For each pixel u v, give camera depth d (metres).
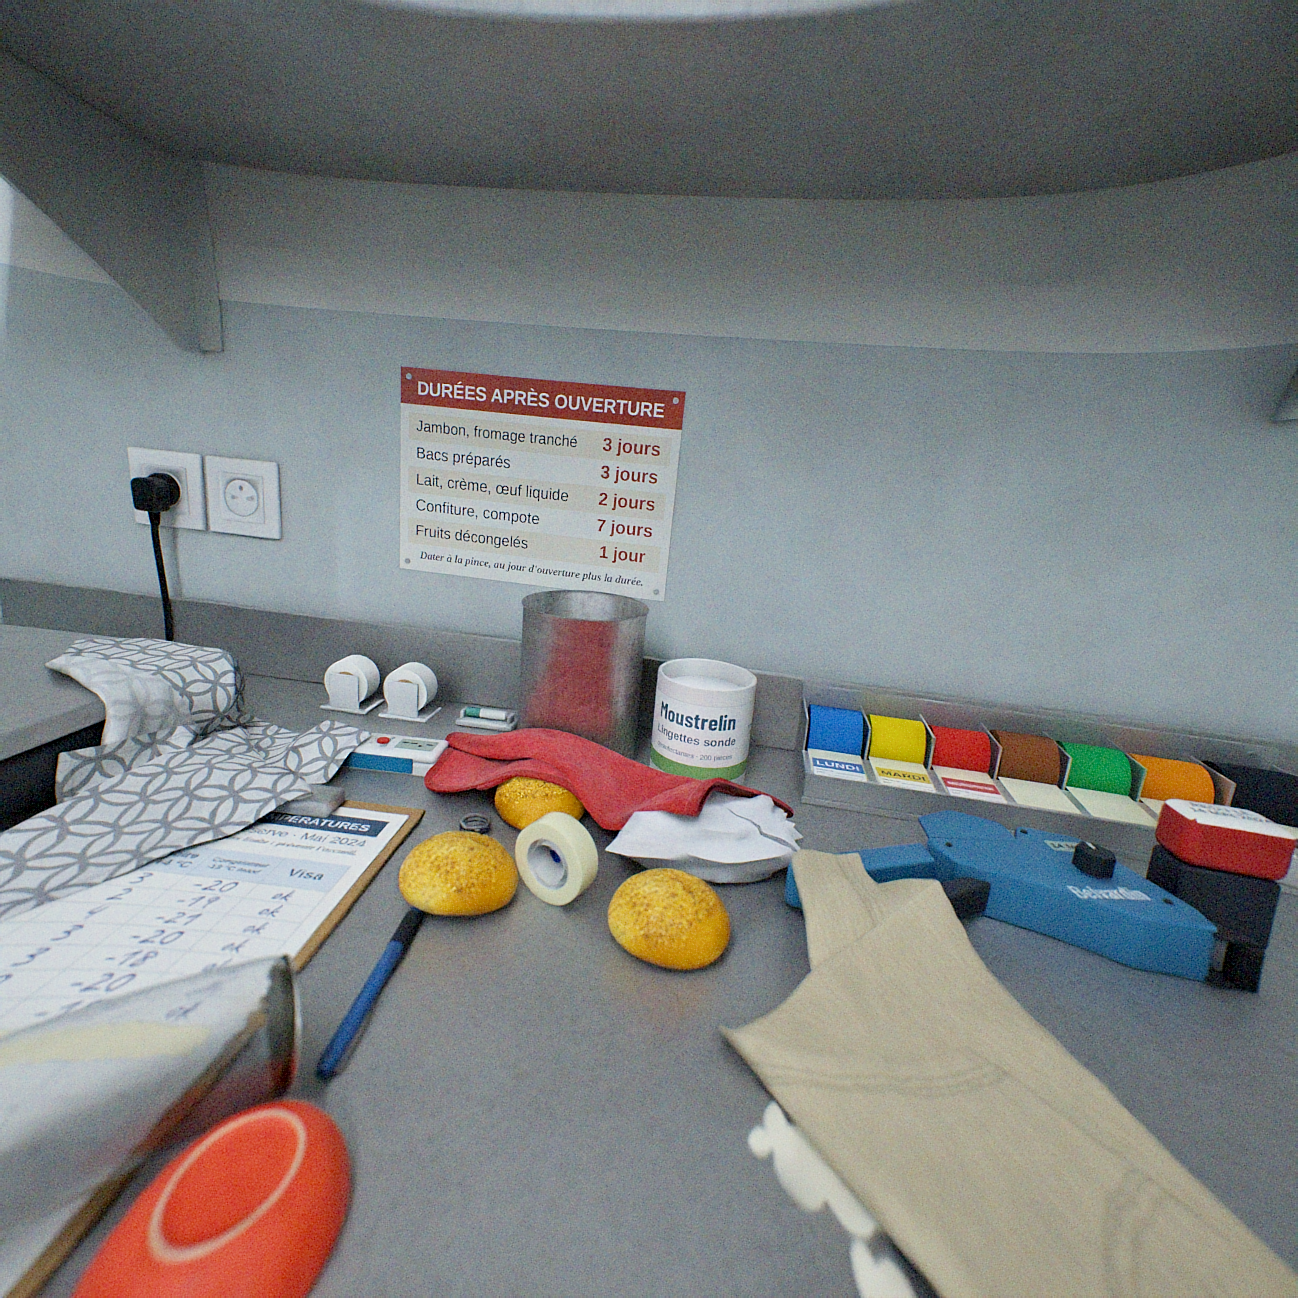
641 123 0.536
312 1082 0.355
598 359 0.731
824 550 0.735
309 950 0.430
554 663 0.643
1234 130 0.565
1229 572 0.681
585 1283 0.290
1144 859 0.619
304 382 0.789
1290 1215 0.373
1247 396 0.651
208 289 0.779
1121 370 0.659
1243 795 0.649
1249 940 0.482
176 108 0.642
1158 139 0.558
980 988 0.437
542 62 0.467
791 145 0.553
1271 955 0.531
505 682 0.809
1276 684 0.697
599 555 0.775
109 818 0.537
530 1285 0.288
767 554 0.746
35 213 0.797
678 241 0.694
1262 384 0.648
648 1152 0.333
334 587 0.838
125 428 0.837
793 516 0.733
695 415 0.727
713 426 0.726
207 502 0.841
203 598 0.870
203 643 0.863
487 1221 0.304
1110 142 0.552
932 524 0.712
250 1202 0.285
